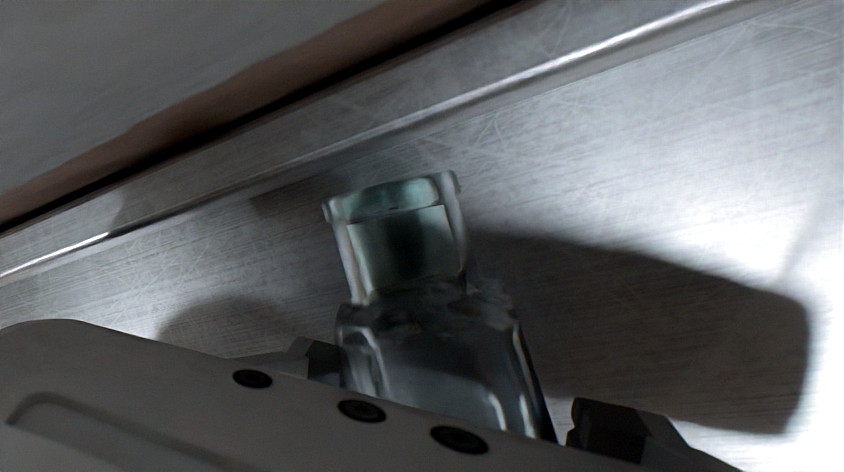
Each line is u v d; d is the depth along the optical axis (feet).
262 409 0.325
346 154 0.392
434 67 0.342
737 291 0.406
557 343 0.470
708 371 0.419
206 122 0.436
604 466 0.269
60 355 0.401
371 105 0.365
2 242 0.579
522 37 0.316
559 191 0.459
